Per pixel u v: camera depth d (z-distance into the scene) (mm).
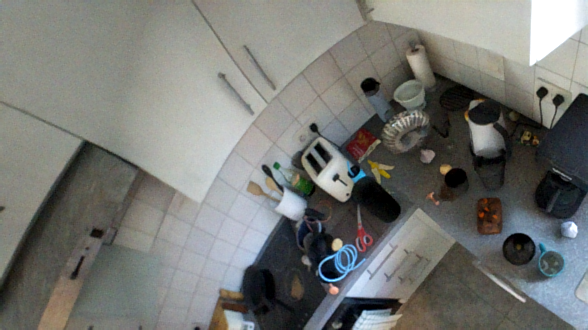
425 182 882
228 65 215
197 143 194
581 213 816
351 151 957
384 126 1034
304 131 753
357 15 489
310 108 739
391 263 957
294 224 780
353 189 649
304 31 378
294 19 329
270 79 359
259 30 253
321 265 629
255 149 559
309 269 678
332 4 399
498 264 735
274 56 336
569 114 609
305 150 807
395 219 795
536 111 963
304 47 406
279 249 710
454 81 1174
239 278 565
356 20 497
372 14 511
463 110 1063
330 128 883
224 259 469
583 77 679
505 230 790
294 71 418
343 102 879
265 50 301
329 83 764
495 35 353
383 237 773
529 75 820
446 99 1105
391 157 943
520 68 818
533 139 933
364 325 786
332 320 658
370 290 896
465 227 796
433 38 972
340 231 774
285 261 687
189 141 167
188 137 161
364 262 724
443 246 1384
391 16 471
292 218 754
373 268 848
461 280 1530
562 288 694
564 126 589
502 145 865
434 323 1377
